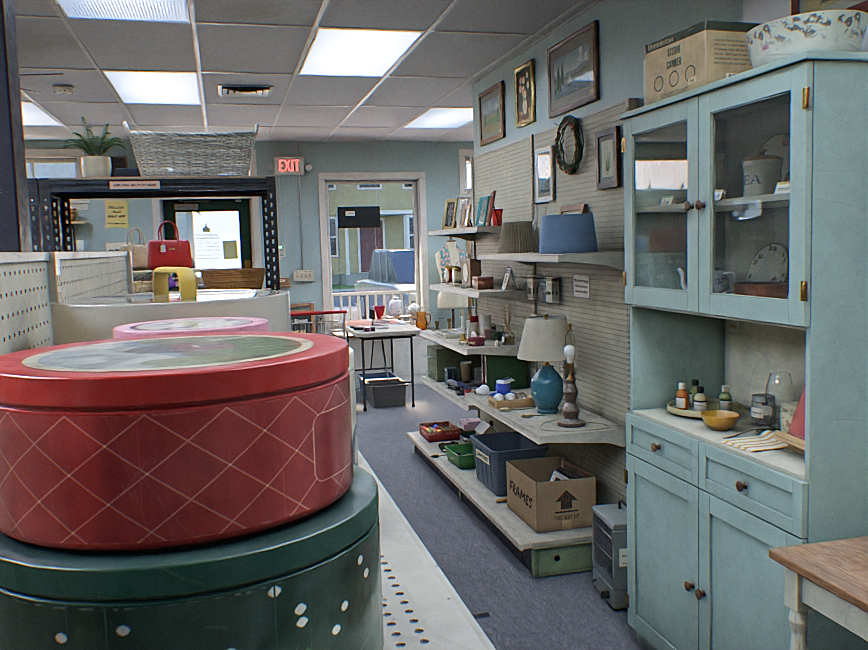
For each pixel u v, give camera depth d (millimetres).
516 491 4143
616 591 3409
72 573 326
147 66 5207
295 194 9087
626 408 3893
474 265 5371
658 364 3089
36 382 335
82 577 326
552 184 4572
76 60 4993
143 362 371
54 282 1248
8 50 2293
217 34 4481
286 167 8989
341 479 397
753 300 2312
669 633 2874
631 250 2984
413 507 4863
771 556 2018
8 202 2299
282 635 348
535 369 4983
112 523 334
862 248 2138
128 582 325
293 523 374
